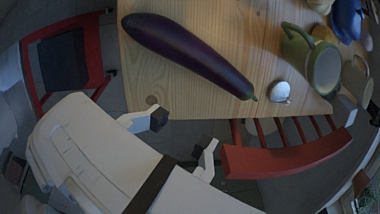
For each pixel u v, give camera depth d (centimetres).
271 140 107.7
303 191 65.1
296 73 27.3
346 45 22.9
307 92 29.8
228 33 23.3
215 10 21.2
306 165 27.4
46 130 9.8
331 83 18.1
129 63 24.8
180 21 22.0
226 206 9.3
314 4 16.2
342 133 29.8
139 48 23.7
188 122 126.1
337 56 15.5
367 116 28.6
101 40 88.0
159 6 20.5
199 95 28.8
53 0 62.4
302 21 21.5
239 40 23.9
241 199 112.8
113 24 83.7
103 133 11.4
